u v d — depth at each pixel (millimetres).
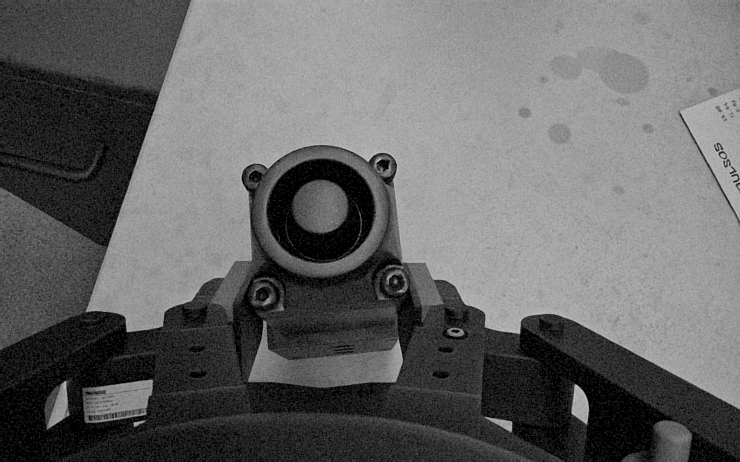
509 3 296
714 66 290
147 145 275
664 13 296
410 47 289
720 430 88
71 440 116
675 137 281
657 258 267
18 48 373
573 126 281
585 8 296
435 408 77
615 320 260
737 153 278
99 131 454
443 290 159
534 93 285
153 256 263
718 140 280
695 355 257
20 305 1051
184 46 287
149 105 388
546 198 273
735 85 288
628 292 263
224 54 286
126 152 489
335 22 291
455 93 284
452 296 155
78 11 380
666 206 273
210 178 272
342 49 288
